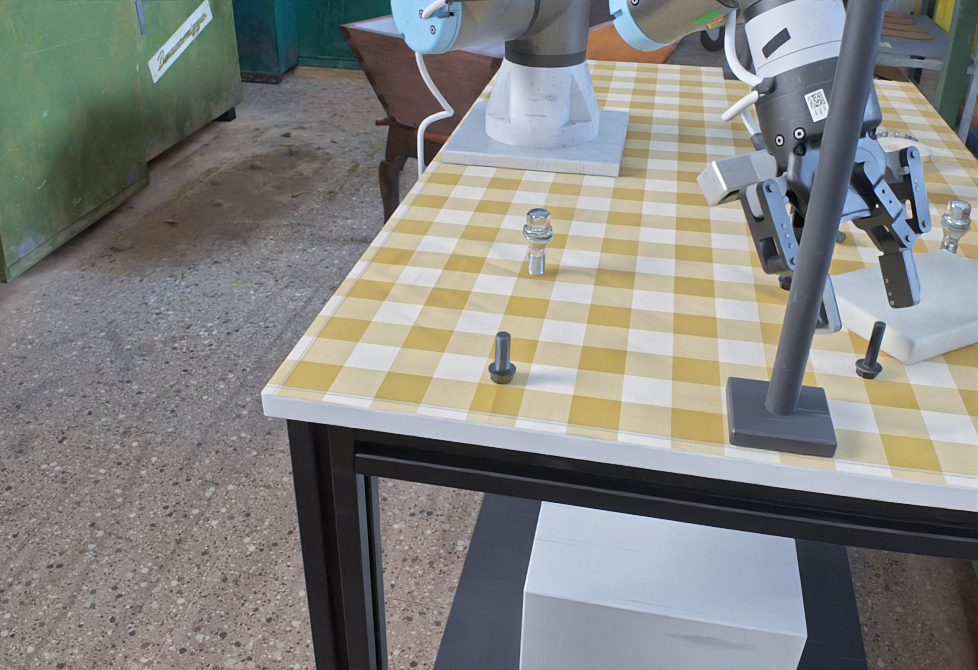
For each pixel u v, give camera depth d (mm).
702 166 940
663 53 2598
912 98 1190
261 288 2250
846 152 446
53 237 2282
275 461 1650
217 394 1838
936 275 676
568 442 532
